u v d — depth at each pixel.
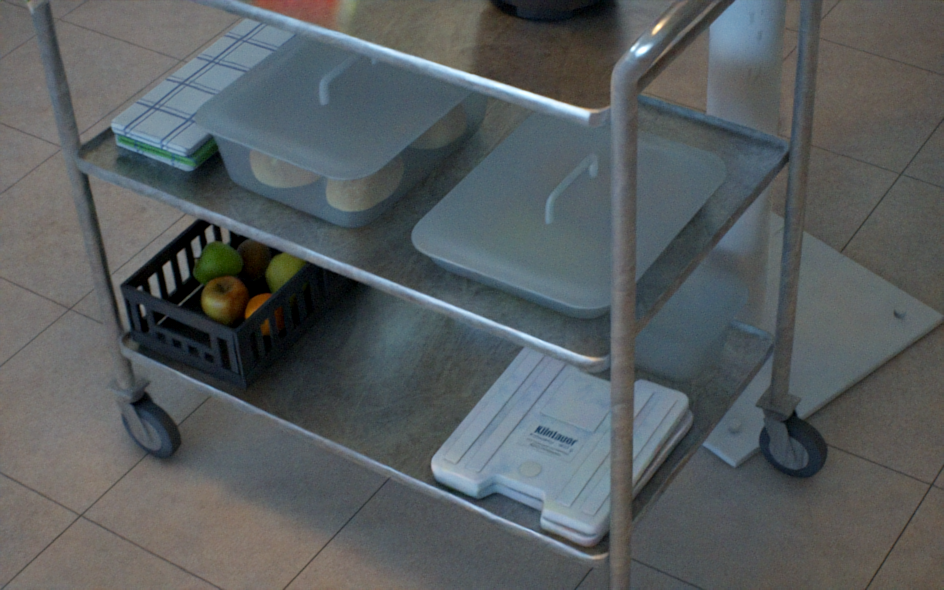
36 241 2.978
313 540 2.434
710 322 2.416
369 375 2.367
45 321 2.817
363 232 2.085
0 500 2.517
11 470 2.563
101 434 2.612
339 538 2.435
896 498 2.439
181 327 2.447
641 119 2.234
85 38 3.474
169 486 2.525
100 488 2.527
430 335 2.423
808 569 2.350
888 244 2.864
